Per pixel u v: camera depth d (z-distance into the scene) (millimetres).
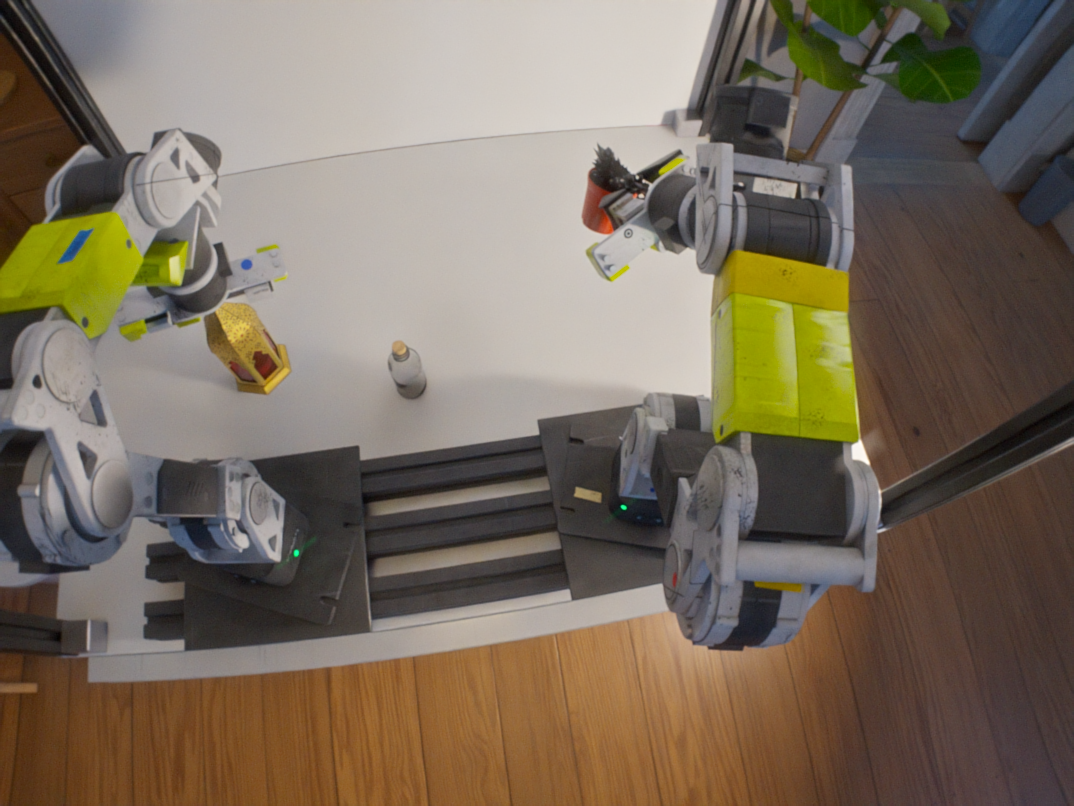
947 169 2098
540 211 851
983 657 1252
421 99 835
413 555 622
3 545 236
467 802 1123
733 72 823
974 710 1192
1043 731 1158
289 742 1162
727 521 243
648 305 778
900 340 1686
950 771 1129
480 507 607
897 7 1056
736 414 261
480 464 629
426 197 860
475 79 819
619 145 925
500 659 1265
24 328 236
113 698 1171
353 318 758
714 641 293
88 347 257
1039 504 1442
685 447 418
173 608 546
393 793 1125
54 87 625
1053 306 1792
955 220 1956
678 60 836
